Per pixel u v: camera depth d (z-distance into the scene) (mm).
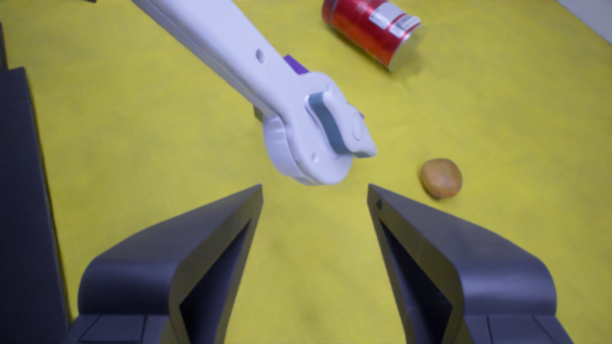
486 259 73
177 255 76
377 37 499
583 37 636
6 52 499
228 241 104
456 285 71
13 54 499
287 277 377
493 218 434
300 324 354
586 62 601
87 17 549
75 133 443
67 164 420
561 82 570
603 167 490
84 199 400
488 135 500
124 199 405
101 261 73
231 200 119
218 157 443
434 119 507
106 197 404
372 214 138
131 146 440
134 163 429
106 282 70
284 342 345
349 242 402
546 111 534
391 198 120
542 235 428
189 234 88
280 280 374
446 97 531
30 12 544
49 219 360
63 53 508
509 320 68
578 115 536
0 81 441
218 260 116
